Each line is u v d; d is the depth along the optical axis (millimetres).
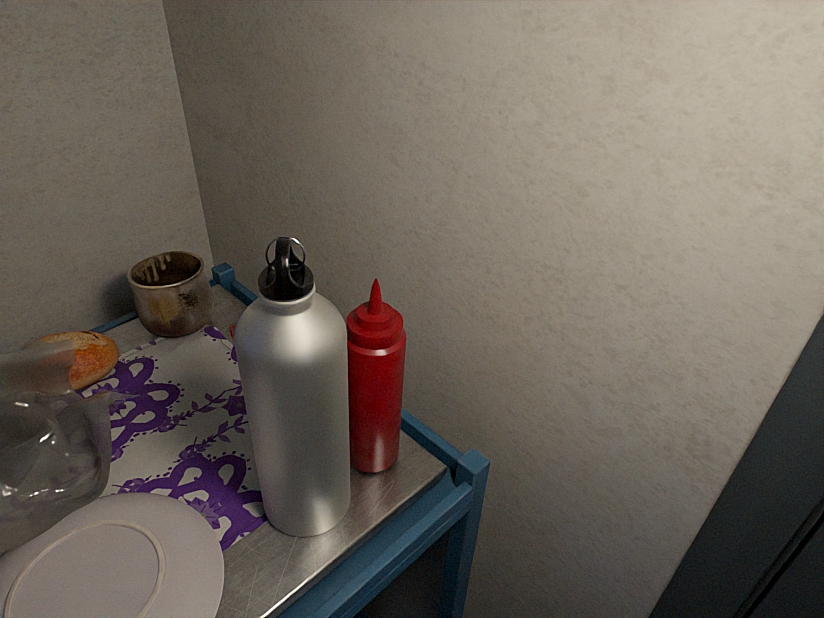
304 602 497
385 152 549
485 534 702
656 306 410
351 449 558
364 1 489
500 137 447
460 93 457
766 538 408
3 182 699
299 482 464
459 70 448
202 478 558
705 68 326
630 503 507
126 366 674
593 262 433
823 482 363
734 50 312
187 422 613
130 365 674
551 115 408
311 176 654
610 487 517
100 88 729
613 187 396
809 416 349
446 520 562
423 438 631
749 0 298
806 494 374
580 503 554
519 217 466
